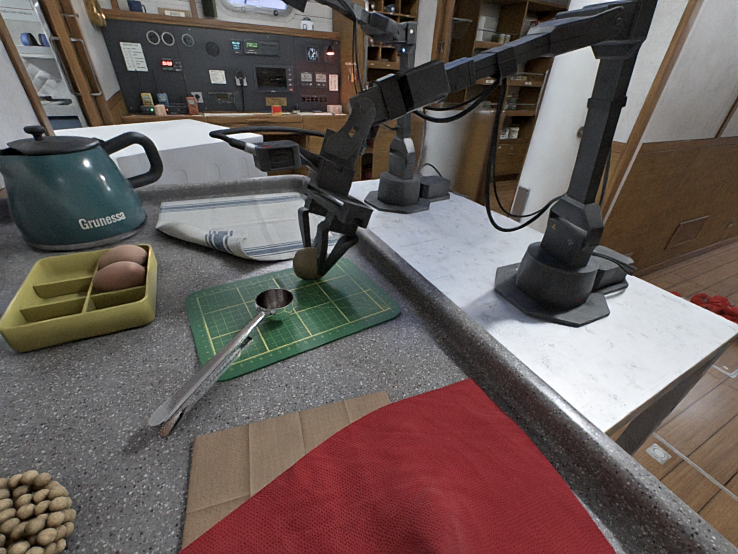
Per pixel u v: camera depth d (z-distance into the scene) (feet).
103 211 1.708
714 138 6.201
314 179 1.350
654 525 0.747
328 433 0.928
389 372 1.142
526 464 0.894
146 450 0.875
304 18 8.802
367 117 1.287
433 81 1.223
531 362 1.641
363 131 1.303
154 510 0.762
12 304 1.167
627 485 0.786
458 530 0.715
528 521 0.780
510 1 10.783
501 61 1.290
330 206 1.368
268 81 8.956
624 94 1.488
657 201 6.435
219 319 1.311
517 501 0.815
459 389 1.092
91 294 1.296
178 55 7.909
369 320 1.356
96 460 0.847
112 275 1.311
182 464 0.850
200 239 1.772
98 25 6.769
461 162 6.945
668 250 8.004
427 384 1.108
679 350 1.774
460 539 0.702
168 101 8.258
